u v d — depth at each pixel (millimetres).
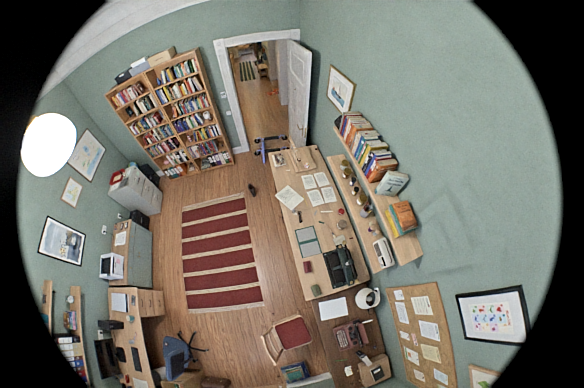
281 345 1654
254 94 4919
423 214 855
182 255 2612
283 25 1597
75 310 814
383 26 601
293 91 2361
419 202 876
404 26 482
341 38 1028
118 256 1735
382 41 680
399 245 918
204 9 1127
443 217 699
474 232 503
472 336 413
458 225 600
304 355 1905
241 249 2688
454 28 270
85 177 1531
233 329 2092
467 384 318
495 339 279
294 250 1817
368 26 702
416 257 874
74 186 1306
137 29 962
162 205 3083
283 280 2469
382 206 1043
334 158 1746
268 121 4157
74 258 1130
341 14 851
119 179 2103
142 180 2505
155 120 2060
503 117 270
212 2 1077
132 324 1387
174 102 2048
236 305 2271
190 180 3352
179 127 2358
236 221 2913
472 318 445
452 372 449
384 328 1412
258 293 2368
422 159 778
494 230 395
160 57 1311
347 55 1075
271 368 1799
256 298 2331
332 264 1593
